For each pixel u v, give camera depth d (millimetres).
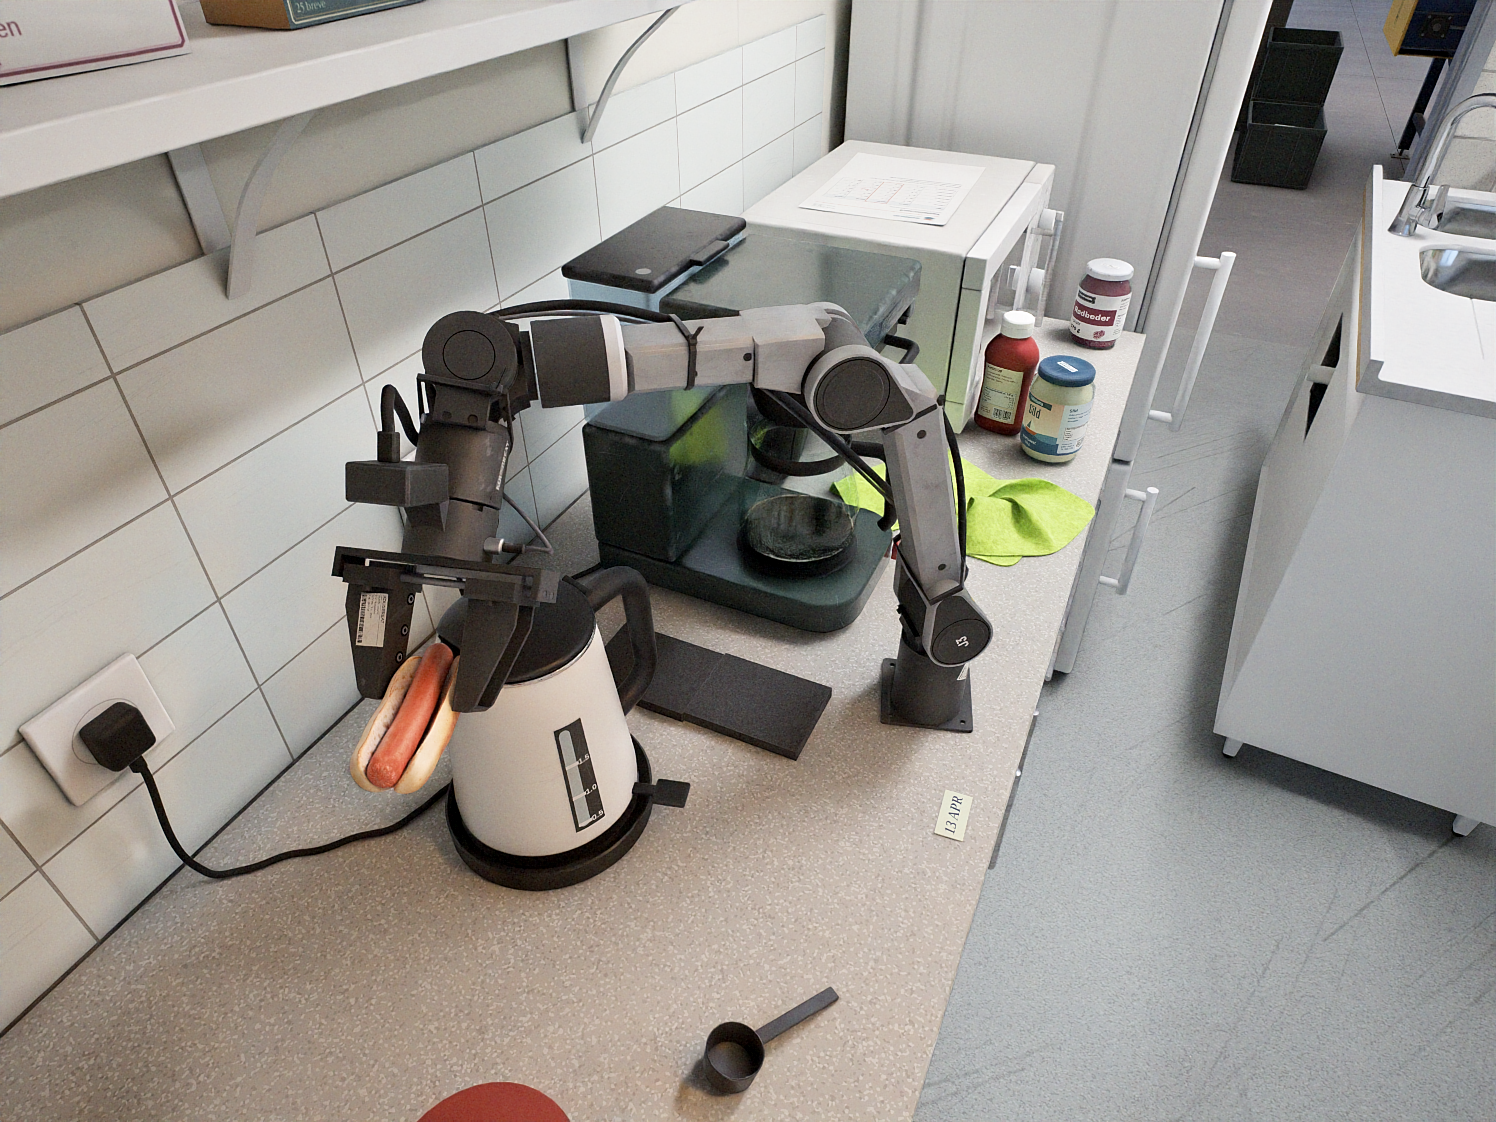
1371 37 9151
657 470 962
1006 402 1317
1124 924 1731
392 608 600
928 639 818
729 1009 693
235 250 658
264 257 710
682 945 732
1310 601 1708
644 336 628
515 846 752
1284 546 1942
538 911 755
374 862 791
